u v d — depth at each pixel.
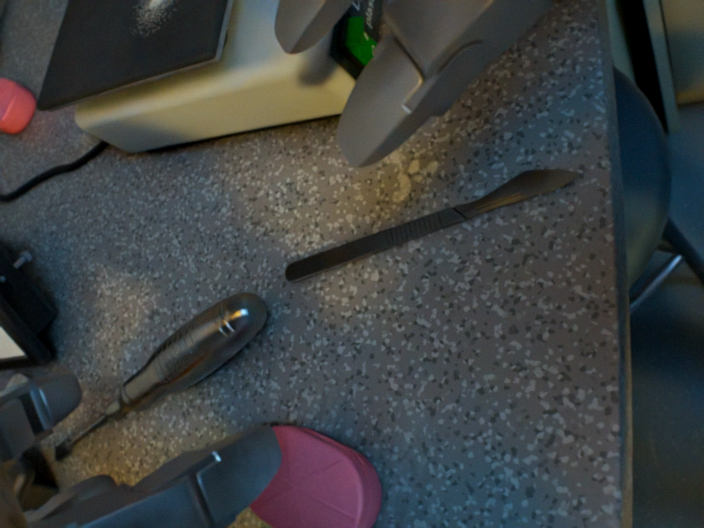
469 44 0.164
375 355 0.289
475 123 0.294
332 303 0.309
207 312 0.310
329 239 0.321
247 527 0.300
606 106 0.263
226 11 0.291
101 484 0.296
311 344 0.309
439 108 0.182
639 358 1.041
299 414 0.302
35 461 0.400
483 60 0.171
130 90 0.344
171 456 0.338
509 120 0.285
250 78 0.299
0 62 0.599
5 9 0.635
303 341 0.312
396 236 0.296
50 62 0.358
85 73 0.332
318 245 0.323
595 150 0.260
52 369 0.414
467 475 0.252
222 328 0.303
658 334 1.035
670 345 1.020
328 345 0.304
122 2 0.333
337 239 0.318
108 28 0.332
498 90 0.292
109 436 0.368
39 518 0.259
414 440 0.268
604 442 0.228
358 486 0.248
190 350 0.311
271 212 0.347
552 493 0.233
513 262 0.266
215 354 0.309
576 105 0.270
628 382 0.255
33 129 0.519
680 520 0.939
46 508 0.269
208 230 0.369
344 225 0.318
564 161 0.266
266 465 0.224
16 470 0.343
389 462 0.271
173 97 0.327
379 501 0.260
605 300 0.242
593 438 0.231
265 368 0.320
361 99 0.192
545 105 0.278
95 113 0.360
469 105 0.299
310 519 0.253
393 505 0.265
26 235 0.478
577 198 0.259
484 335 0.265
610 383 0.233
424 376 0.274
